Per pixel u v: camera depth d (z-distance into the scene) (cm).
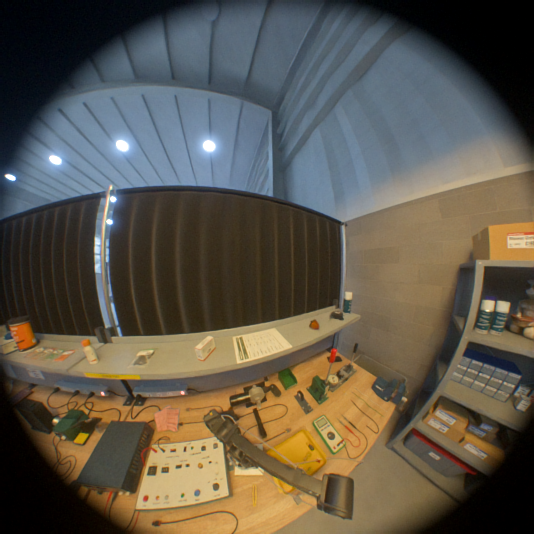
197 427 32.2
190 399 47.6
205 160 506.5
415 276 68.3
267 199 79.6
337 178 142.2
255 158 555.8
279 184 297.7
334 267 118.3
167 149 342.0
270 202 81.5
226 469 15.5
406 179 62.4
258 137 404.4
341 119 93.5
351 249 134.2
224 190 64.9
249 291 80.9
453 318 35.0
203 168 569.1
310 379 70.3
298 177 232.1
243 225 77.3
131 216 42.9
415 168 50.8
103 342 27.3
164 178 542.1
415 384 52.8
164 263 55.6
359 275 126.5
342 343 148.6
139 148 249.6
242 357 42.7
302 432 33.9
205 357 39.0
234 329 60.8
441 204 38.8
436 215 44.7
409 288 73.6
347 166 121.1
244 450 16.2
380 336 98.2
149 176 467.1
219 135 359.6
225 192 66.2
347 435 28.0
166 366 30.3
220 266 74.2
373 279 109.5
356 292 131.3
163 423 27.6
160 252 52.7
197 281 68.5
